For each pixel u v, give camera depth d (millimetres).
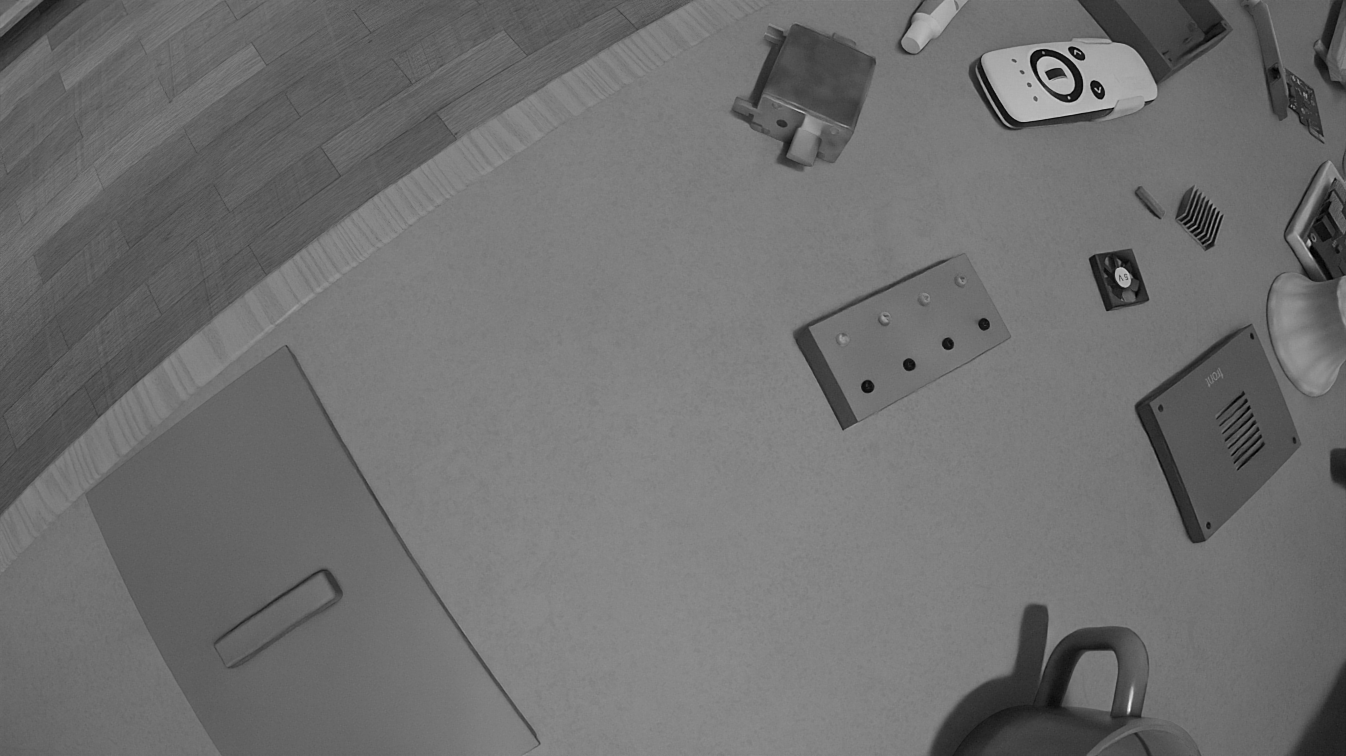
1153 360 372
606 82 372
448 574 307
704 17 390
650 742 299
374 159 1139
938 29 392
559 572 313
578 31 1238
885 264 365
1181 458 346
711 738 302
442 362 329
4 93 1092
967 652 323
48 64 1118
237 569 287
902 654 320
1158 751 248
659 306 346
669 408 335
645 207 357
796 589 322
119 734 266
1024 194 386
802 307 354
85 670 271
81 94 1111
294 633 284
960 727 313
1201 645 335
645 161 363
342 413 318
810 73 353
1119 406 363
